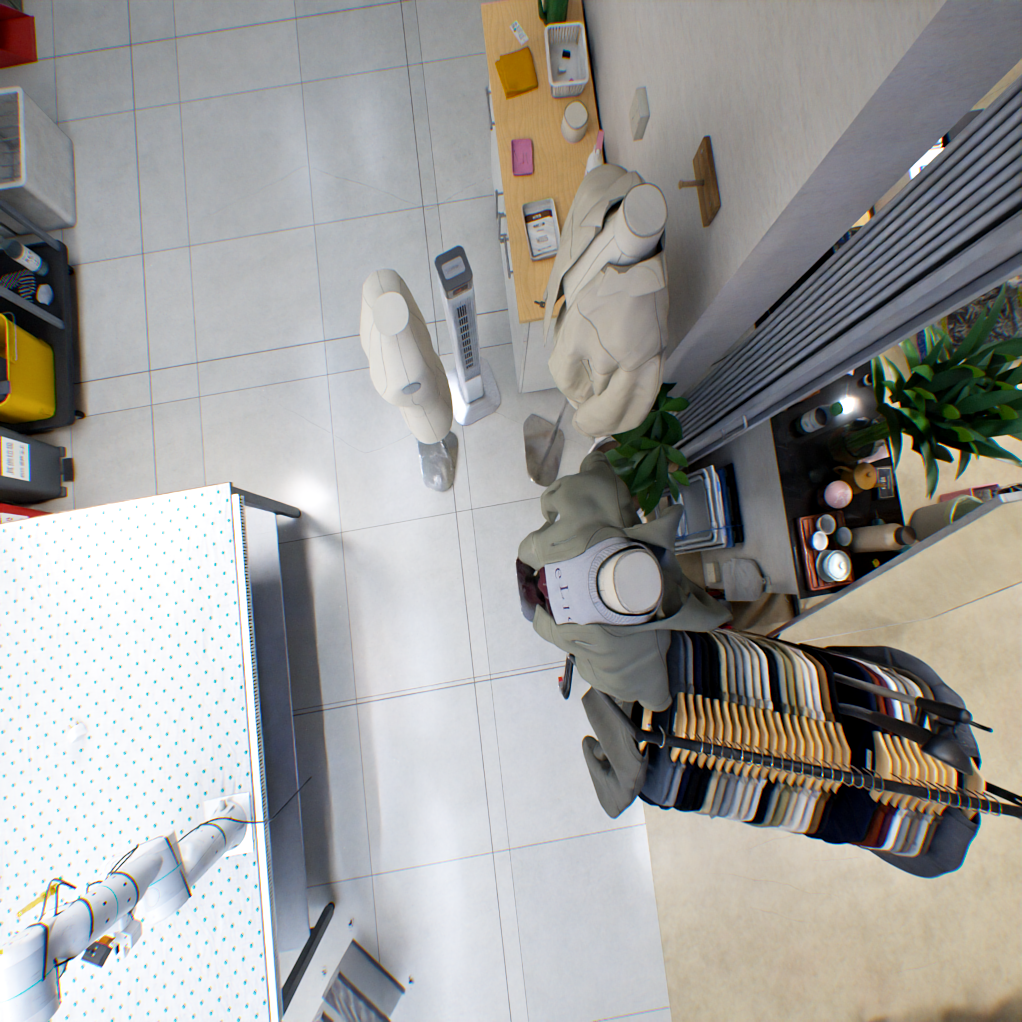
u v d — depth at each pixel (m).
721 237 1.189
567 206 1.971
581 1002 2.563
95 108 2.974
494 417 2.819
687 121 1.293
